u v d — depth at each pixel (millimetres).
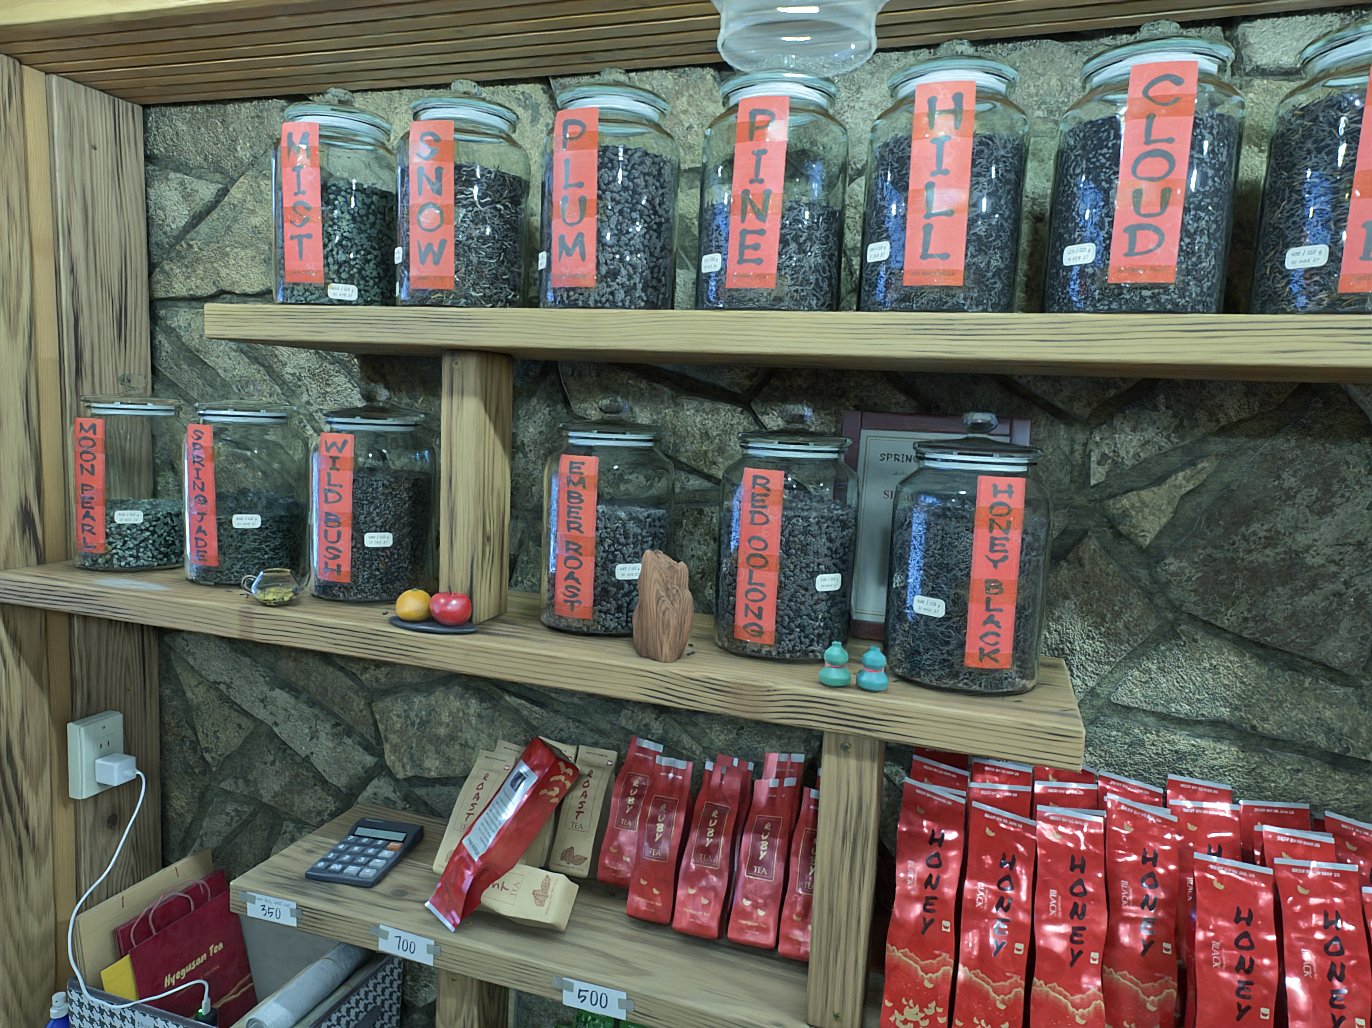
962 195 917
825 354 920
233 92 1425
